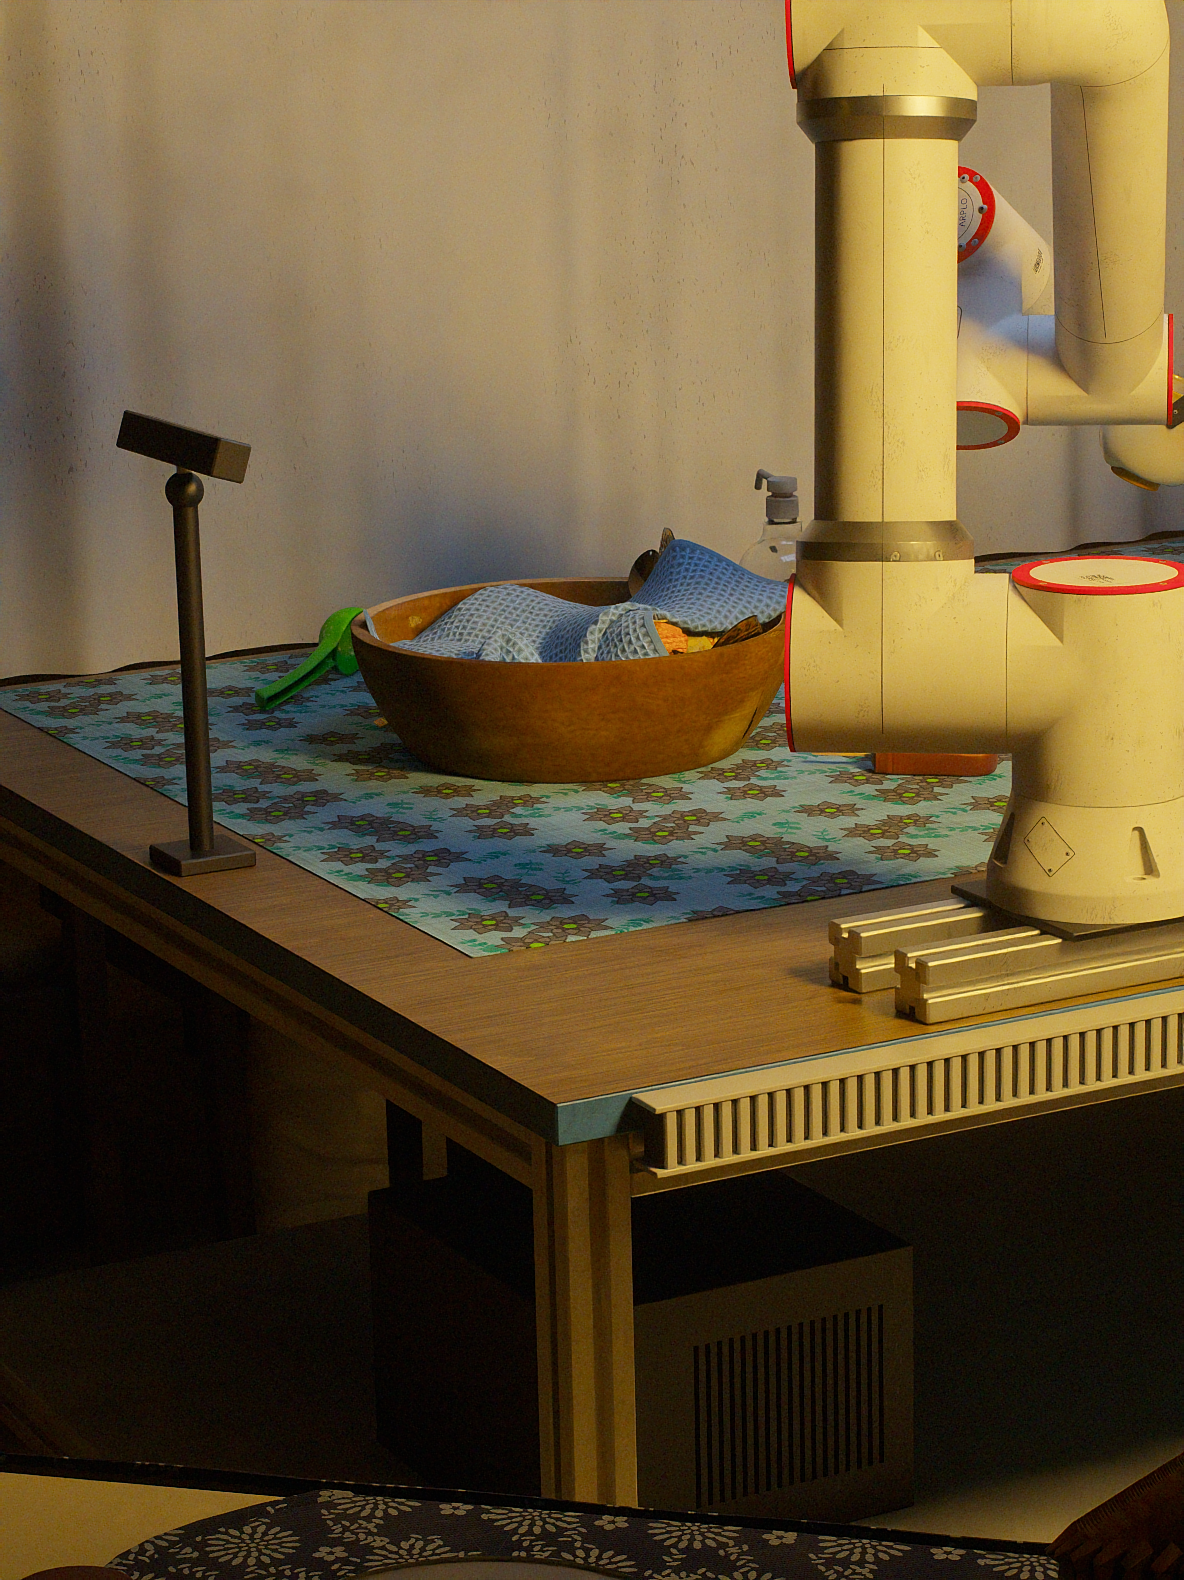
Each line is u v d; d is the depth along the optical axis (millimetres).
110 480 3541
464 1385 3033
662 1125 2344
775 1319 2959
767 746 3213
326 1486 1627
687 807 3022
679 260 3776
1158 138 2597
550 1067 2406
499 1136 2454
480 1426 3016
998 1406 3243
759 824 2966
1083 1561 839
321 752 3230
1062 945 2506
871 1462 3027
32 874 3146
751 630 3120
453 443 3699
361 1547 1563
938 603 2517
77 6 3435
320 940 2691
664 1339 2915
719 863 2859
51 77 3430
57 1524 1598
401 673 3099
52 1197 4494
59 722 3361
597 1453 2426
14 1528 1595
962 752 2554
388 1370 3160
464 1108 2501
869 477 2514
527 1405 2936
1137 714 2501
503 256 3681
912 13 2473
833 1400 2999
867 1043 2437
